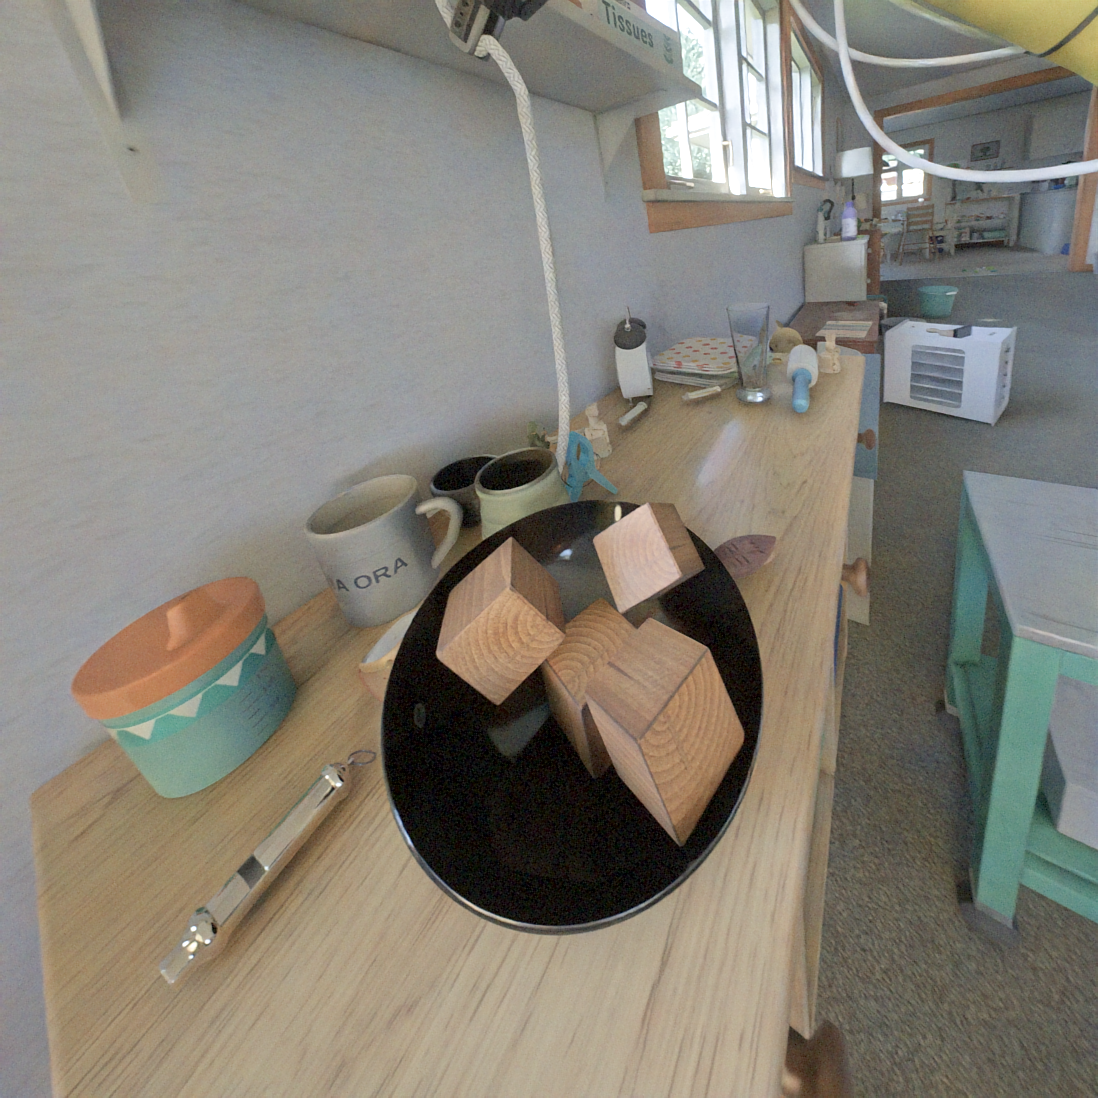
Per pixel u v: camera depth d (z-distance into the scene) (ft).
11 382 0.822
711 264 4.169
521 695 0.808
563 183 2.223
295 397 1.222
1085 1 0.983
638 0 2.744
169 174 0.998
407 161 1.494
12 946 0.835
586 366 2.428
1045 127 21.568
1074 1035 1.671
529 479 1.297
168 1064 0.506
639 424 2.051
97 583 0.917
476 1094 0.462
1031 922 1.939
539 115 2.059
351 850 0.672
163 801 0.773
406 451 1.512
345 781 0.726
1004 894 1.767
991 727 1.667
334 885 0.636
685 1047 0.472
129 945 0.604
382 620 1.080
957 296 13.804
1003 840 1.692
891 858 2.185
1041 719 1.471
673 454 1.732
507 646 0.700
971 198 24.735
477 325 1.767
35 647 0.851
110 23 0.918
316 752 0.818
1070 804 1.682
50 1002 0.565
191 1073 0.498
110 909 0.643
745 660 0.751
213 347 1.069
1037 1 1.010
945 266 19.843
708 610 0.878
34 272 0.841
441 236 1.615
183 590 1.032
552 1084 0.462
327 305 1.287
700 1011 0.492
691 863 0.498
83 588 0.901
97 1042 0.528
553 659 0.736
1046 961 1.837
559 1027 0.495
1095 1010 1.715
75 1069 0.511
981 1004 1.761
